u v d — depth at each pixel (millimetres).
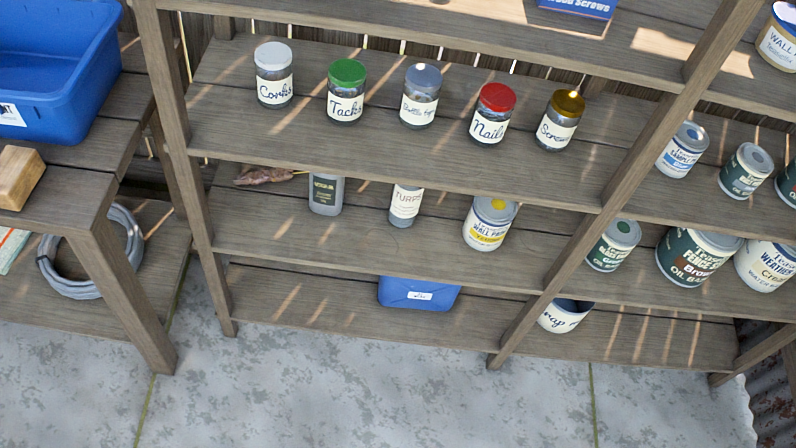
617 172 1081
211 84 1177
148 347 1515
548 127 1152
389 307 1782
